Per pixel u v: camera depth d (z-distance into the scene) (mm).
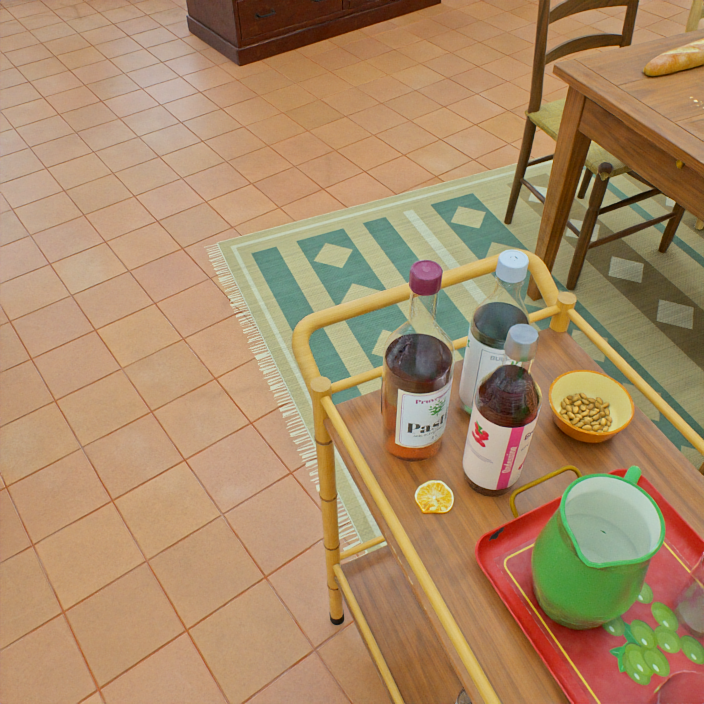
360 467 842
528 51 3449
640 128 1492
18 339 2098
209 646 1462
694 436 866
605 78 1623
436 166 2734
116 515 1680
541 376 1001
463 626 754
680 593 773
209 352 2051
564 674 716
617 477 680
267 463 1778
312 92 3175
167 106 3099
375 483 824
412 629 1245
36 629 1493
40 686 1411
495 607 768
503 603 771
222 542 1627
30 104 3126
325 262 2328
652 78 1621
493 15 3767
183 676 1421
